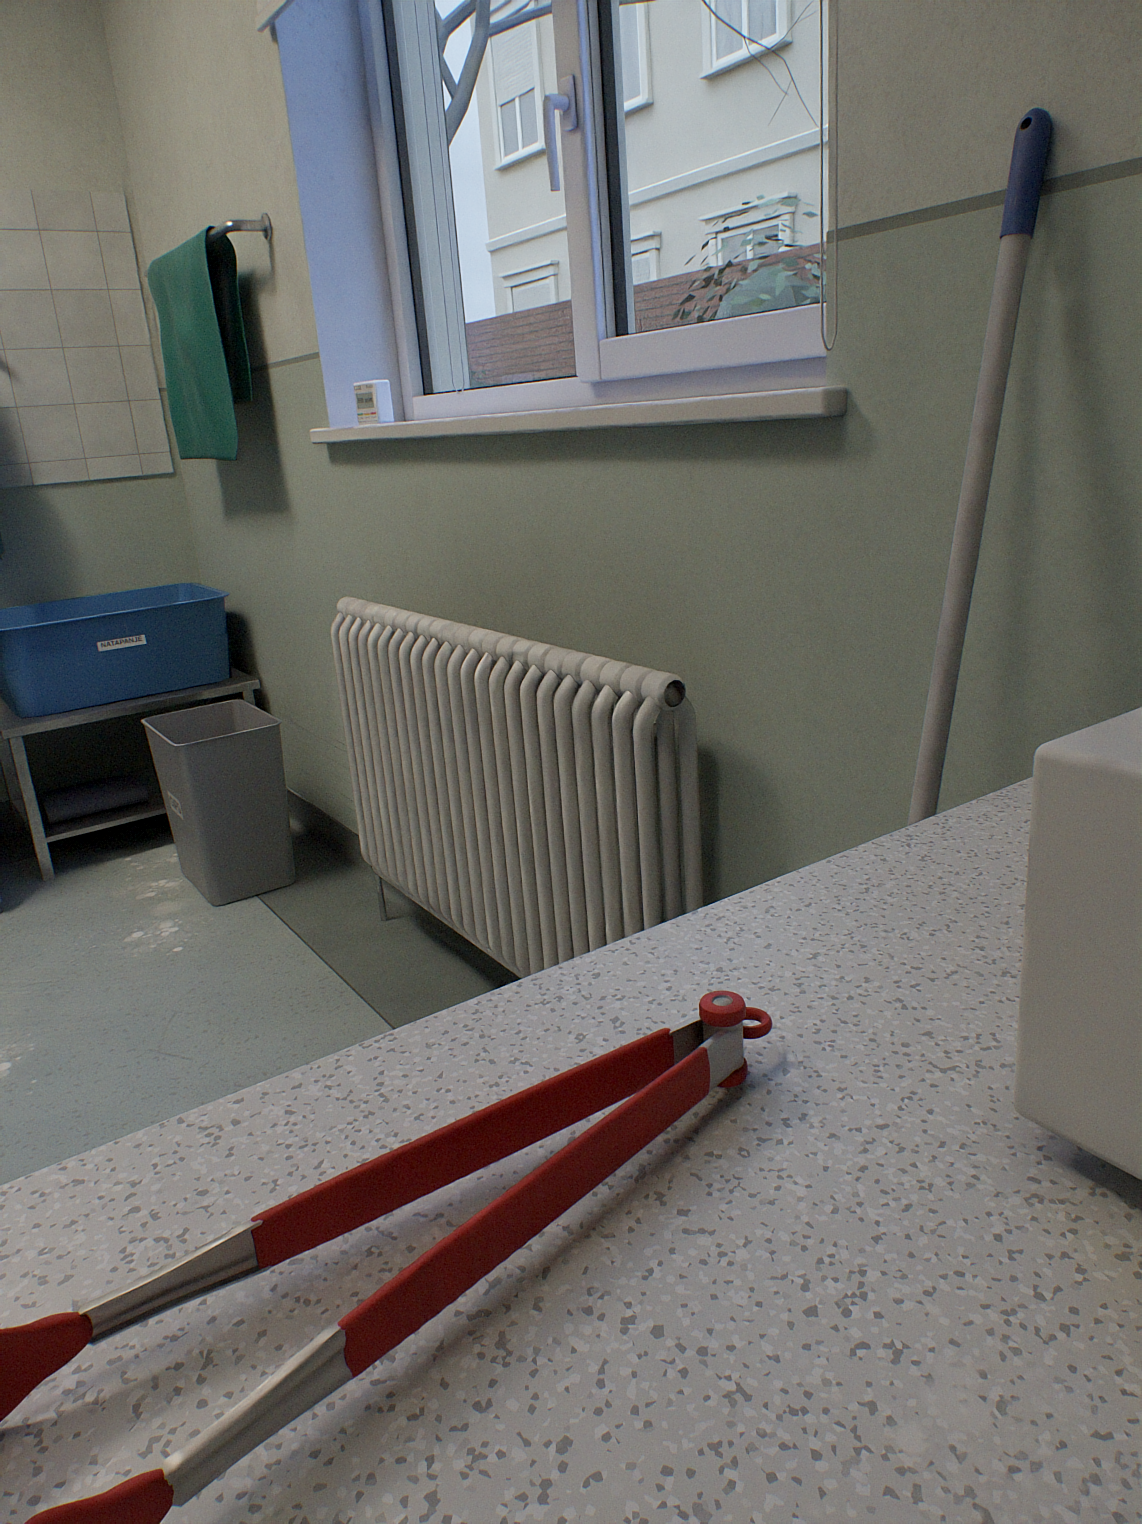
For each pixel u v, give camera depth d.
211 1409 0.261
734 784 1.432
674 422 1.316
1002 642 1.045
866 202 1.060
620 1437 0.246
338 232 2.199
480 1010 0.428
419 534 2.036
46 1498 0.242
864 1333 0.268
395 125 2.164
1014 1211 0.304
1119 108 0.849
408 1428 0.252
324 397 2.258
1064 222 0.904
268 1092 0.385
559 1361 0.267
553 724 1.563
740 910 0.495
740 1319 0.275
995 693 1.065
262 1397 0.239
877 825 1.236
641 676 1.390
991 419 0.931
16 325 2.935
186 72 2.488
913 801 1.006
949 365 1.024
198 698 2.932
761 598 1.309
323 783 2.836
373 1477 0.241
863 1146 0.335
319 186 2.160
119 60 2.871
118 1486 0.219
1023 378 0.966
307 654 2.709
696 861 1.462
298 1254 0.299
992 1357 0.259
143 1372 0.273
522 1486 0.237
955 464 1.043
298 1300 0.292
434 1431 0.251
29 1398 0.268
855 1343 0.266
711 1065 0.354
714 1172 0.328
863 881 0.515
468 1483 0.238
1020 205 0.897
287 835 2.652
